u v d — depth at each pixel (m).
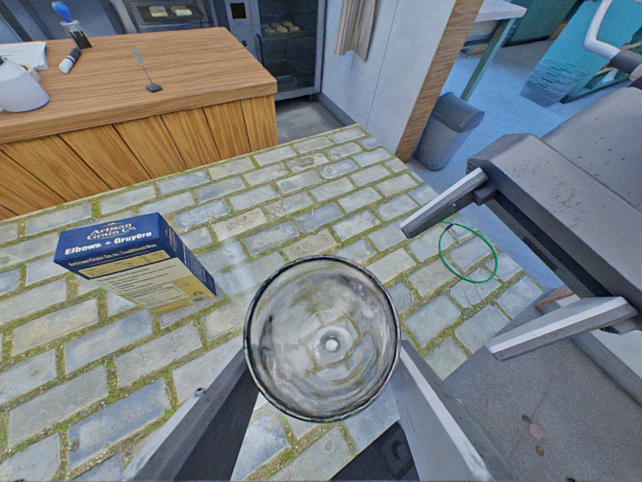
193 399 0.059
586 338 1.170
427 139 1.836
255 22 1.639
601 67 2.497
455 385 1.074
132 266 0.282
